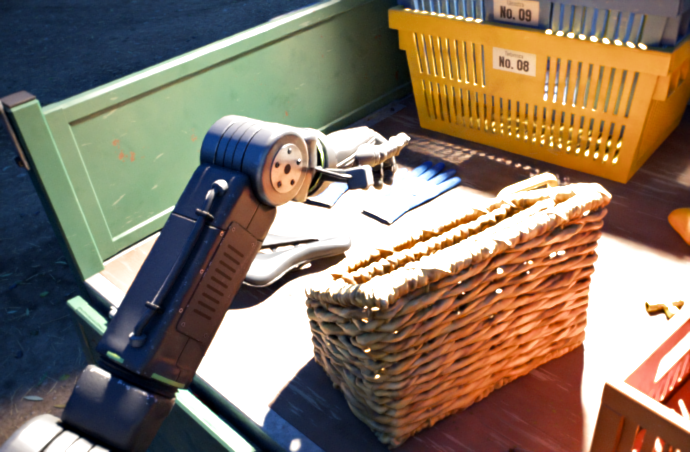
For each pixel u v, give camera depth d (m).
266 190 0.511
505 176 1.287
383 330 0.677
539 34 1.140
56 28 4.617
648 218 1.132
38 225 2.474
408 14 1.302
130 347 0.468
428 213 1.206
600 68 1.128
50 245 2.354
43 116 0.979
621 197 1.191
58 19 4.805
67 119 1.026
